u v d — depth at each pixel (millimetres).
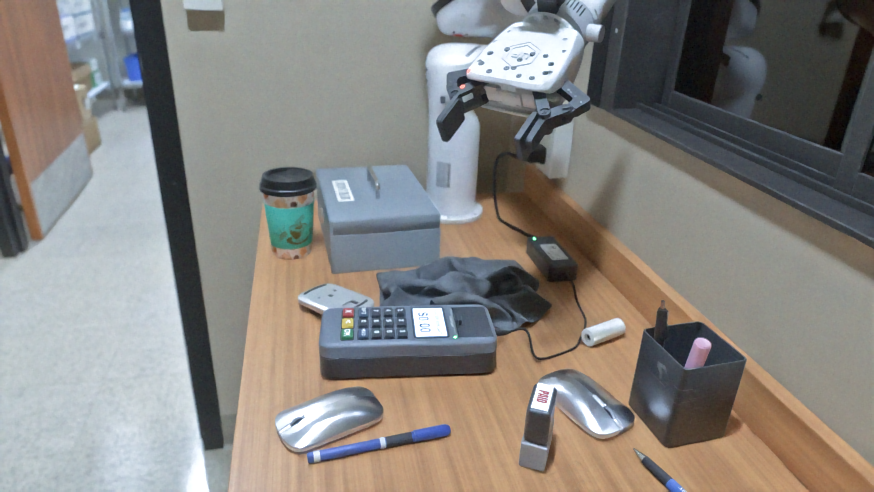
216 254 1418
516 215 1195
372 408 650
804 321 609
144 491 1502
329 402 643
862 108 573
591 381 693
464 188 1135
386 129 1377
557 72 617
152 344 2056
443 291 871
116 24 5045
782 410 616
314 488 570
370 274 954
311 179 953
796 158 697
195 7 1169
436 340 708
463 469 597
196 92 1262
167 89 1237
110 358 1978
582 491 578
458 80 686
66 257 2600
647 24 898
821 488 573
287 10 1233
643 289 862
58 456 1594
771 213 644
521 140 591
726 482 594
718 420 634
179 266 1399
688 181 781
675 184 809
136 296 2332
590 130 1040
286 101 1307
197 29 1214
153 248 2707
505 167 1476
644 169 881
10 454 1594
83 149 3371
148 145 4095
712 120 836
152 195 3280
